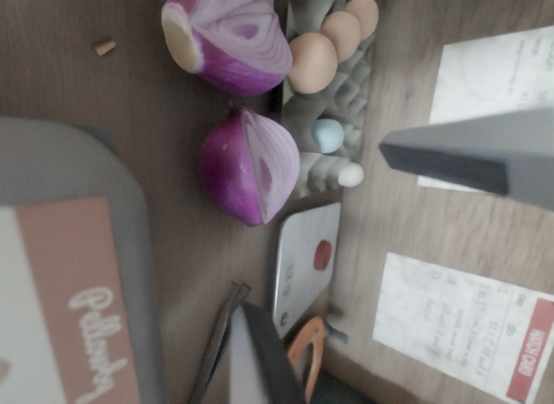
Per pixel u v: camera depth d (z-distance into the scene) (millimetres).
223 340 192
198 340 177
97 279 52
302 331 340
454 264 384
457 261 381
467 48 341
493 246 353
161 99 122
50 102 87
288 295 272
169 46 98
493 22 325
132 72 109
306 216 282
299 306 312
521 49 311
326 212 348
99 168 51
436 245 395
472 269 371
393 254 434
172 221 140
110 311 55
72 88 91
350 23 203
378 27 406
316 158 228
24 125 53
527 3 305
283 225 236
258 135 136
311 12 206
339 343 524
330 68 171
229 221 185
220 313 191
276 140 143
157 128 123
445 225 385
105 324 55
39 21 81
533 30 303
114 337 57
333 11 252
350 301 497
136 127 114
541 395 342
